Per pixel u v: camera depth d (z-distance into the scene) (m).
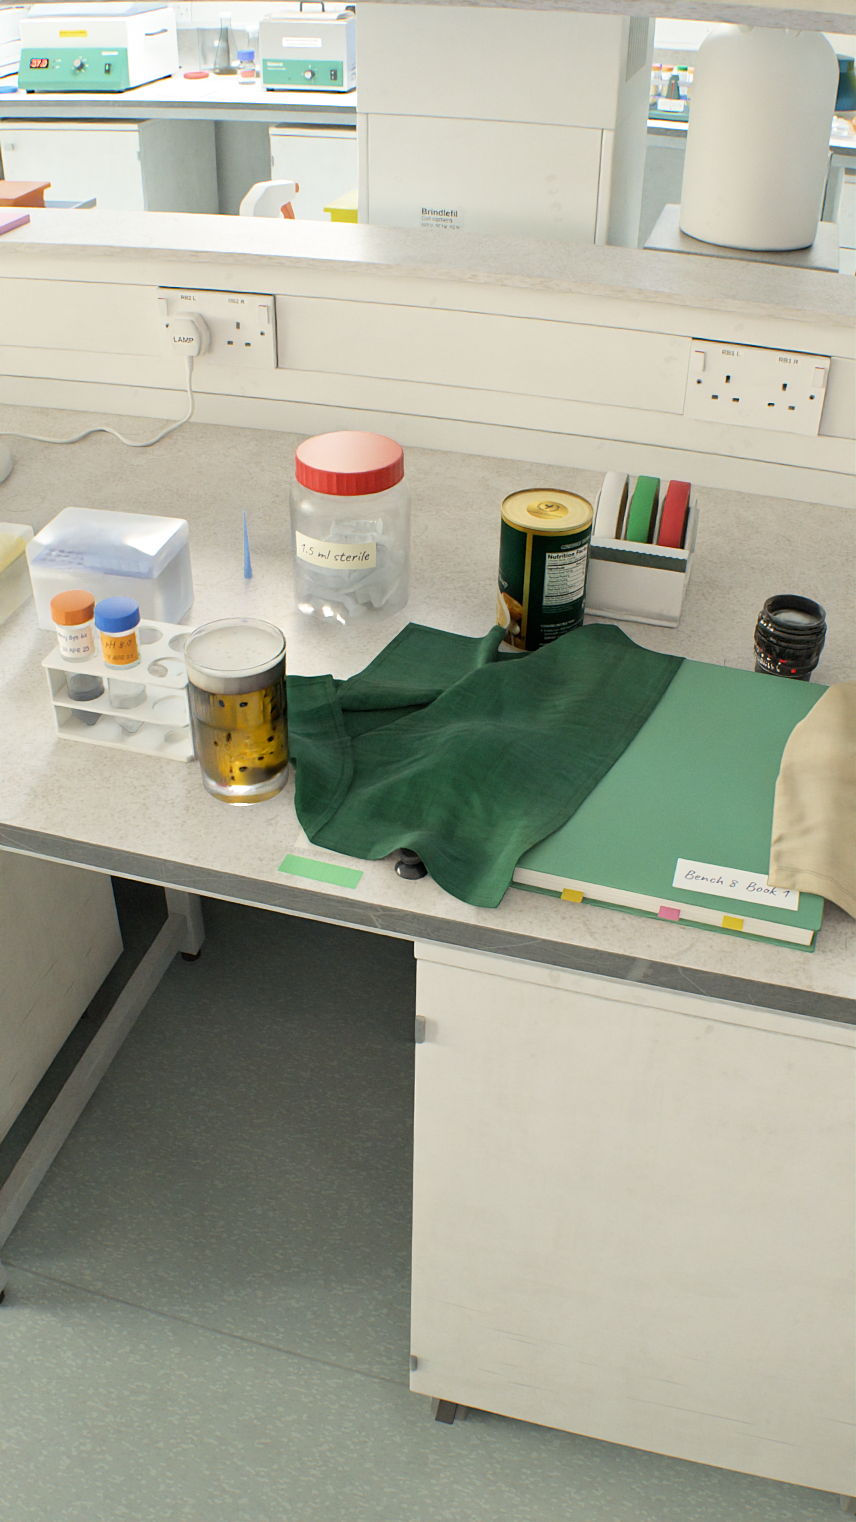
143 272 1.468
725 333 1.323
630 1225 1.111
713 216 1.461
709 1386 1.238
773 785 0.961
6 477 1.438
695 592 1.237
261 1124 1.827
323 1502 1.390
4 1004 1.637
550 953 0.870
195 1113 1.840
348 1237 1.679
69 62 3.724
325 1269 1.639
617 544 1.162
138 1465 1.419
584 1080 1.014
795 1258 1.076
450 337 1.415
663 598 1.169
